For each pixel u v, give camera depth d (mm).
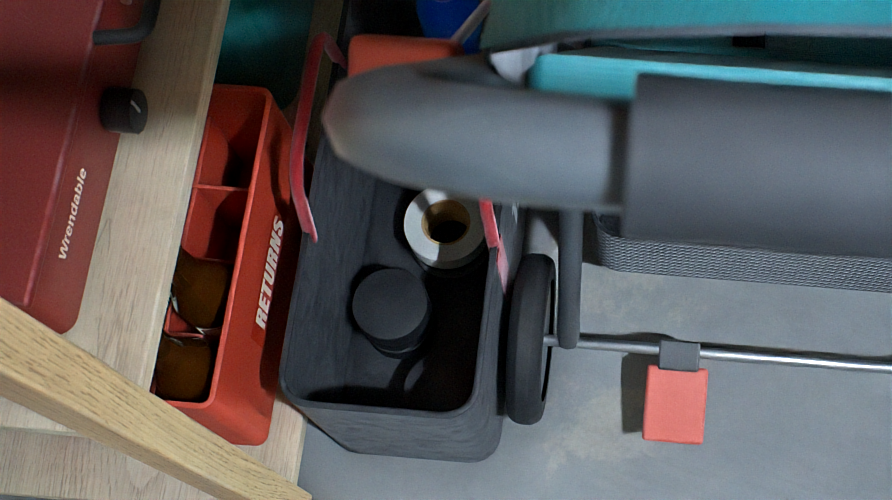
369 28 1219
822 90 216
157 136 813
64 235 734
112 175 804
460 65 358
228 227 1199
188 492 1128
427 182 228
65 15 751
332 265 1148
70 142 728
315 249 1083
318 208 1082
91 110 757
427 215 1246
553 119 215
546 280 1109
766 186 208
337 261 1165
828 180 207
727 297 1265
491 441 1168
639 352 1158
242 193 1109
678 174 208
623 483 1205
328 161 1103
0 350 587
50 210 712
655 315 1260
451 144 220
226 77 1167
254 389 1084
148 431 777
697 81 217
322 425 1087
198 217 1116
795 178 207
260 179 1054
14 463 1138
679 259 1115
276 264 1118
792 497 1198
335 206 1141
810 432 1219
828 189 208
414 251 1239
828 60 854
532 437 1221
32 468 1137
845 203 209
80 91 737
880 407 1226
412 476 1210
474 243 1228
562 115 215
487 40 334
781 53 856
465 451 1149
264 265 1082
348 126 238
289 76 1220
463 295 1261
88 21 750
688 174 208
